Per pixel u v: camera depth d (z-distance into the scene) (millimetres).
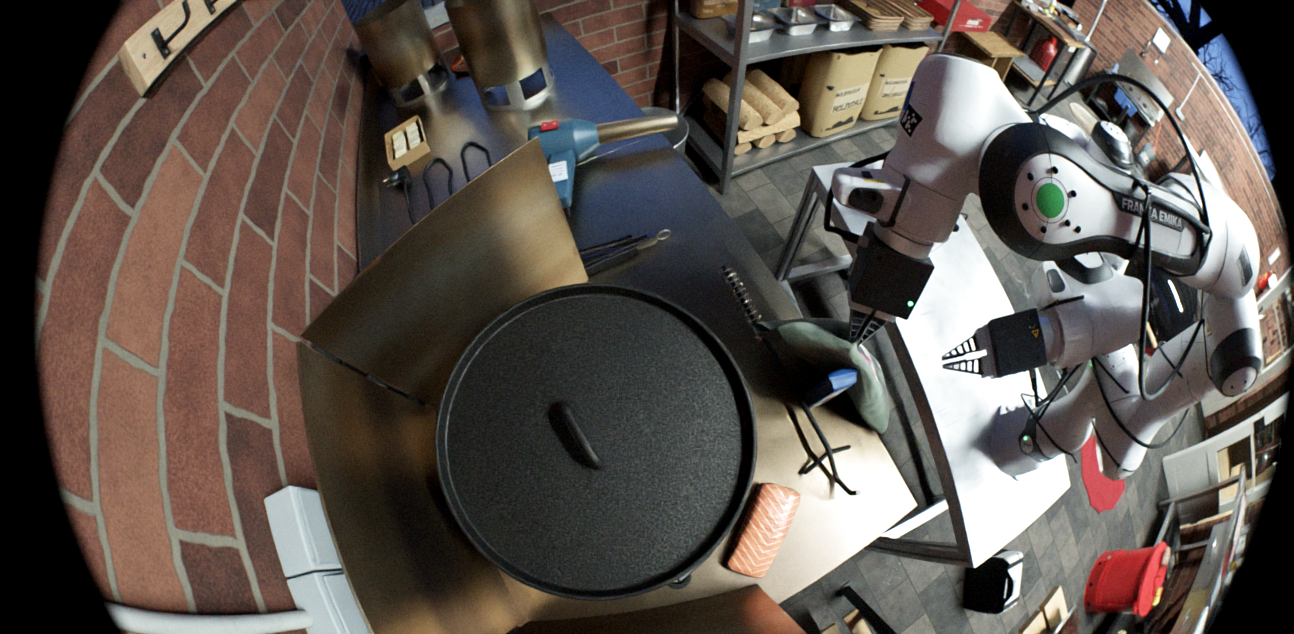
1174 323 549
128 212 98
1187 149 83
